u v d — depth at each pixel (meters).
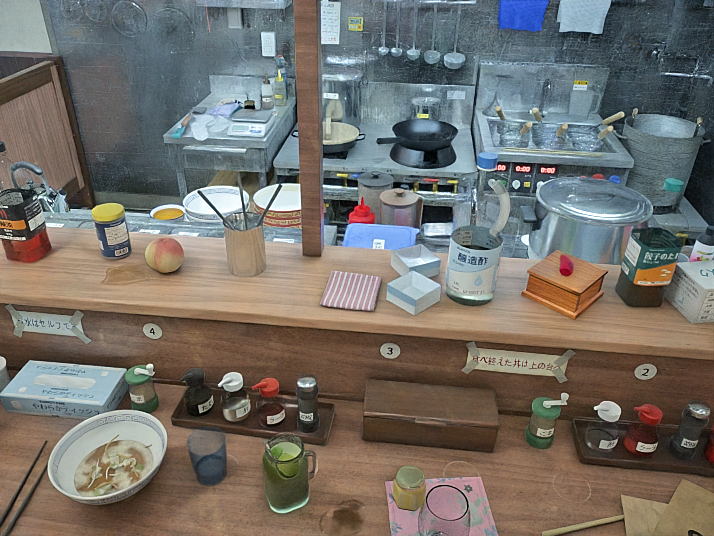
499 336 1.178
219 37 3.327
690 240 3.029
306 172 1.297
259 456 1.192
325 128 3.061
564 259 1.247
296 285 1.305
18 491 1.108
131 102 3.583
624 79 3.207
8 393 1.262
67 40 3.430
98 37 3.401
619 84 3.223
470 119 3.378
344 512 1.086
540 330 1.180
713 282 1.182
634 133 2.919
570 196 1.645
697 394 1.217
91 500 1.006
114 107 3.612
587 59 3.175
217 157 2.879
